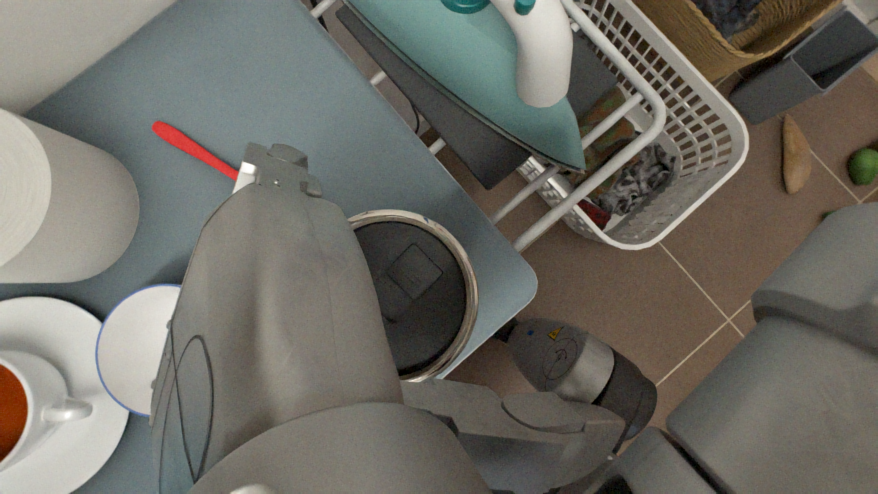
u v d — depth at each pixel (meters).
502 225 1.310
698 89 1.105
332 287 0.117
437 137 1.329
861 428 0.070
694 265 1.307
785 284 0.088
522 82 0.358
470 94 0.412
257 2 0.438
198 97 0.429
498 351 1.279
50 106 0.427
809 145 1.341
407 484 0.077
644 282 1.301
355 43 0.729
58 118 0.426
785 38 1.105
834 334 0.079
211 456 0.097
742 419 0.081
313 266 0.119
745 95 1.290
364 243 0.259
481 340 0.415
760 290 0.096
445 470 0.084
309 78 0.432
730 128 1.103
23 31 0.378
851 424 0.071
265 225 0.124
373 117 0.430
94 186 0.365
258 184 0.146
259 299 0.107
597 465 0.176
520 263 0.421
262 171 0.167
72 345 0.401
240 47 0.434
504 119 0.412
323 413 0.088
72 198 0.341
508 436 0.133
